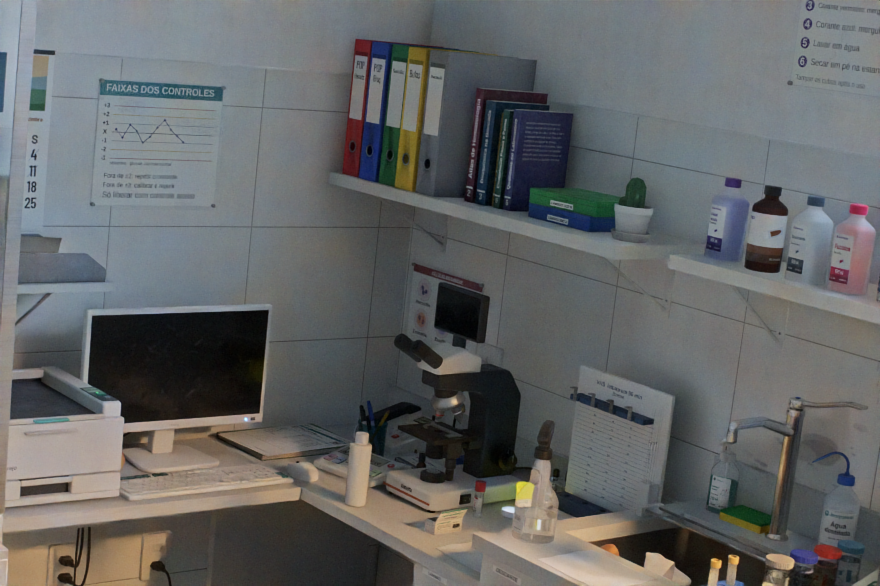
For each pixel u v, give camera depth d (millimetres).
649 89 3792
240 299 4209
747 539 3380
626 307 3865
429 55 3961
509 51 4172
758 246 3288
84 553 4070
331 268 4367
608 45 3894
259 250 4215
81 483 3549
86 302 3936
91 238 3911
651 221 3795
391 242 4474
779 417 3511
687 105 3701
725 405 3630
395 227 4473
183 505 3677
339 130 4294
